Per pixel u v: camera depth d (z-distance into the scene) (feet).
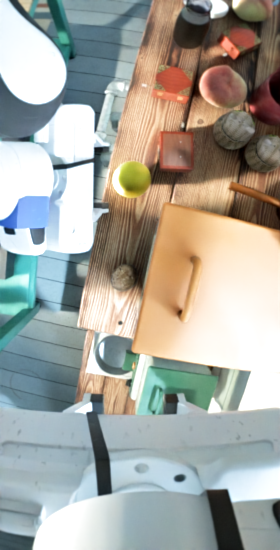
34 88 0.732
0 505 0.409
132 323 2.075
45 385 4.838
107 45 4.253
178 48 1.870
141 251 2.024
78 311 4.718
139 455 0.455
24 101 0.735
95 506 0.310
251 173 1.990
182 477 0.470
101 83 4.334
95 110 4.385
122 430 0.597
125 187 1.751
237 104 1.790
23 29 0.673
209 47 1.873
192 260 1.383
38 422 0.604
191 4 1.521
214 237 1.428
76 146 1.398
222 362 1.499
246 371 3.056
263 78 1.911
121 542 0.248
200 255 1.435
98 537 0.260
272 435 0.559
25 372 4.802
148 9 4.184
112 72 4.318
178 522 0.277
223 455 0.524
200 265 1.340
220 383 3.647
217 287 1.455
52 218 1.383
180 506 0.303
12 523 0.375
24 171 1.099
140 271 2.038
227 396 3.347
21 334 4.729
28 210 1.158
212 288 1.455
